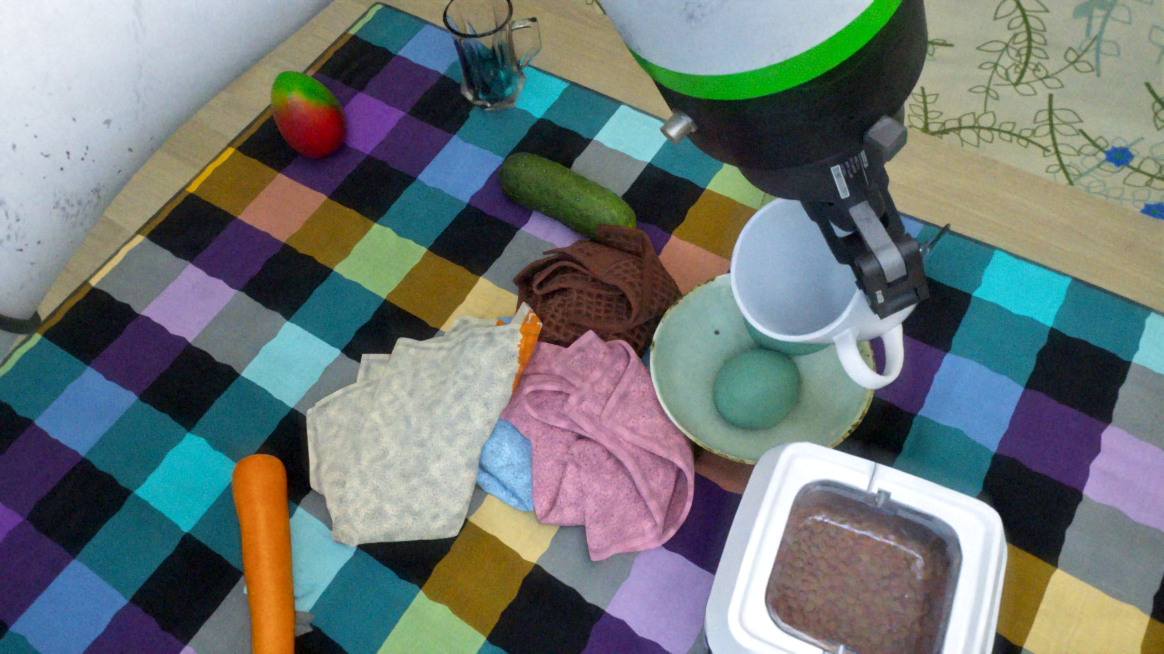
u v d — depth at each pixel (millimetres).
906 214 774
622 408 629
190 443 724
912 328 717
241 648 632
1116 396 672
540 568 645
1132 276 724
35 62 233
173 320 788
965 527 474
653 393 647
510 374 657
